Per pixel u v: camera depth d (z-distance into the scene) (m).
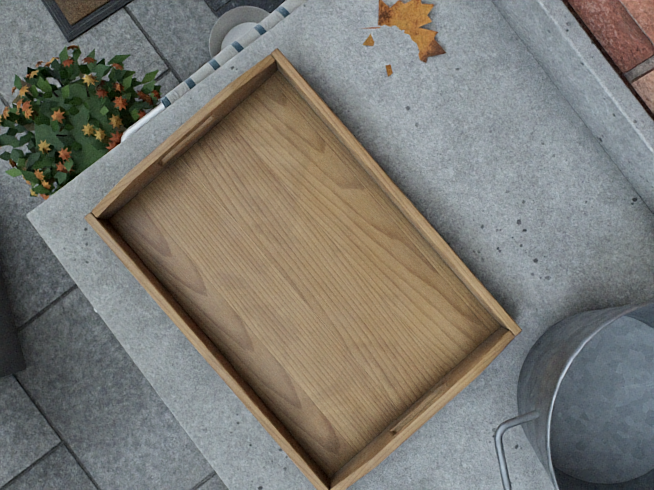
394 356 0.765
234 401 0.773
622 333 0.768
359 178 0.769
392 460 0.772
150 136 0.779
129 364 1.691
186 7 1.708
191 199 0.768
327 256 0.767
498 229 0.777
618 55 0.678
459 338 0.765
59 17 1.700
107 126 1.371
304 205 0.768
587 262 0.776
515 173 0.778
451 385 0.716
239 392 0.729
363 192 0.768
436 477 0.771
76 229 0.777
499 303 0.775
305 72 0.780
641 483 0.752
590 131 0.779
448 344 0.765
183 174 0.769
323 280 0.767
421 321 0.766
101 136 1.326
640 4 0.597
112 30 1.707
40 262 1.696
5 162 1.701
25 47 1.706
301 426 0.763
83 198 0.777
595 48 0.690
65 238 0.776
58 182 1.443
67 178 1.414
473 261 0.776
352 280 0.767
